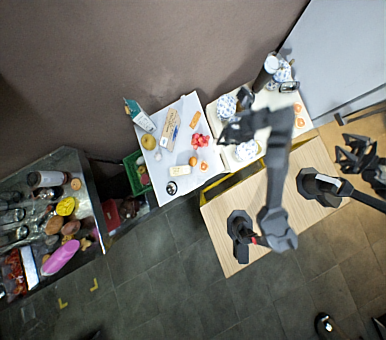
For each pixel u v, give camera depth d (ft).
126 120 2.300
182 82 2.155
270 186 0.863
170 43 1.490
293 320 4.452
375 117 4.931
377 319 4.352
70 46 1.095
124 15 1.092
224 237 2.198
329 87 1.974
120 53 1.327
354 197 1.635
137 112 1.579
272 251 4.649
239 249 2.009
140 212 4.241
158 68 1.699
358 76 1.638
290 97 1.924
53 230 1.909
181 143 2.180
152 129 2.097
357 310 4.422
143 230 4.833
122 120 2.247
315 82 2.136
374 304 4.422
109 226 3.721
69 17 0.955
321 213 2.186
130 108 1.468
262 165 4.498
